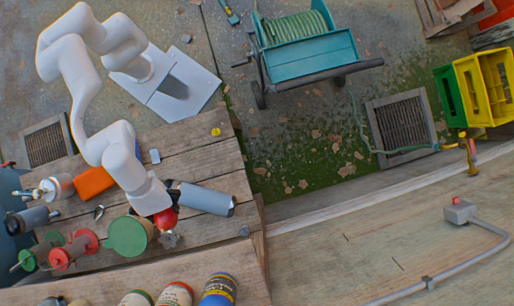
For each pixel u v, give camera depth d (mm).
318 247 1226
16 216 1045
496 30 1718
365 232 1221
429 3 2001
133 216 1184
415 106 2047
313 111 2090
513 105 1655
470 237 861
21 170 1555
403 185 1583
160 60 1384
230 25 2062
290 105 2090
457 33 2065
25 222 1075
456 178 1450
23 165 2103
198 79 2067
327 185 2117
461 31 2064
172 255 1562
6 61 2061
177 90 1918
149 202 876
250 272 795
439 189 1379
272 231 1526
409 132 2056
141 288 797
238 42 2069
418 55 2075
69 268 1285
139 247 1159
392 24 2063
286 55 1414
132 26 1008
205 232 1277
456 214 919
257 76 2080
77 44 741
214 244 1572
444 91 1999
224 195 1209
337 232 1325
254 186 2115
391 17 2061
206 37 2066
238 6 2056
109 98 2083
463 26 1862
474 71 1602
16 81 2070
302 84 1179
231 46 2070
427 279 671
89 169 1218
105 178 1215
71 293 799
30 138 2061
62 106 2083
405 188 1522
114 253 1281
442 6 1930
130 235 1157
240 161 1263
